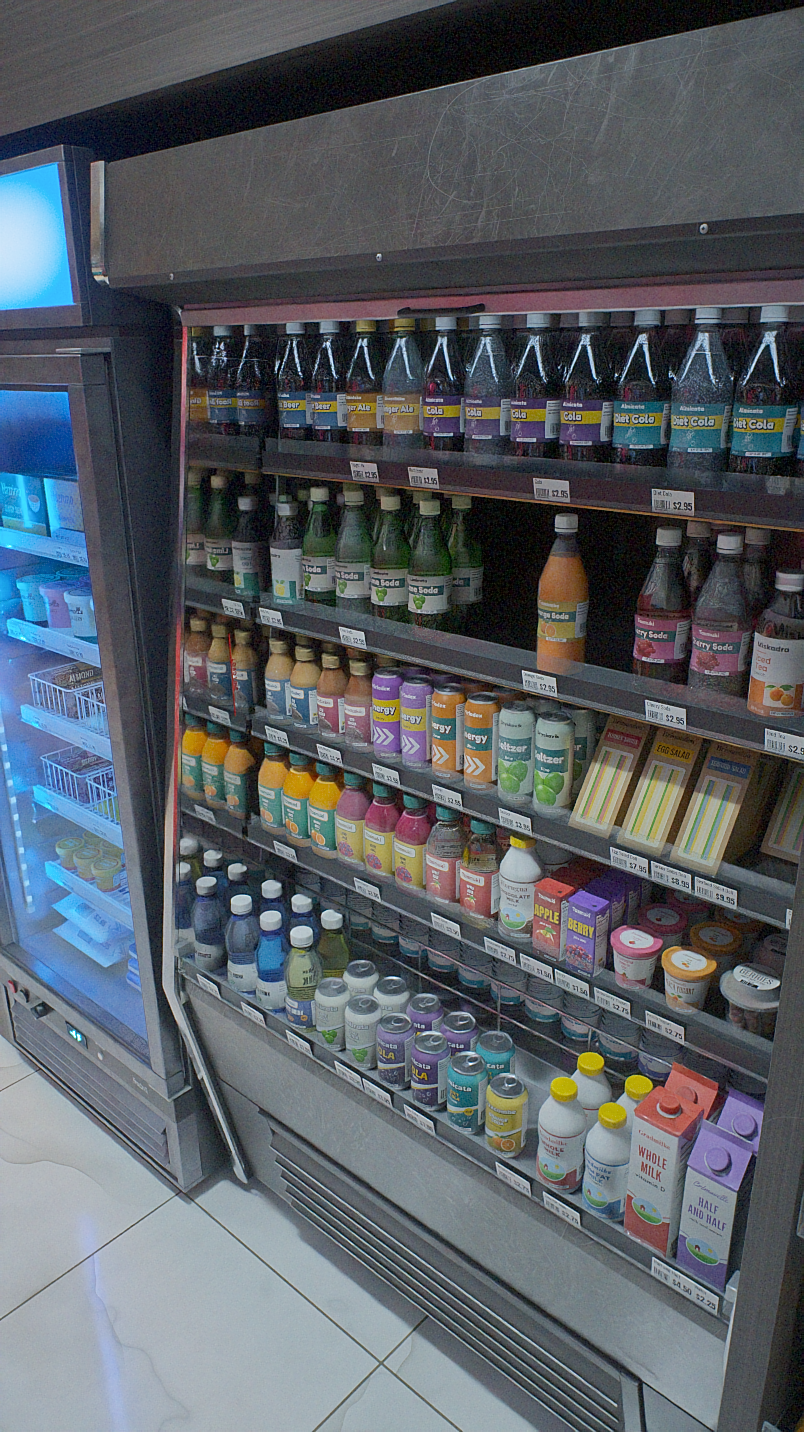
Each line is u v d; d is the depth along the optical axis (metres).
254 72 1.276
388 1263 1.882
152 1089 2.164
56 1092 2.568
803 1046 0.844
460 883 1.634
